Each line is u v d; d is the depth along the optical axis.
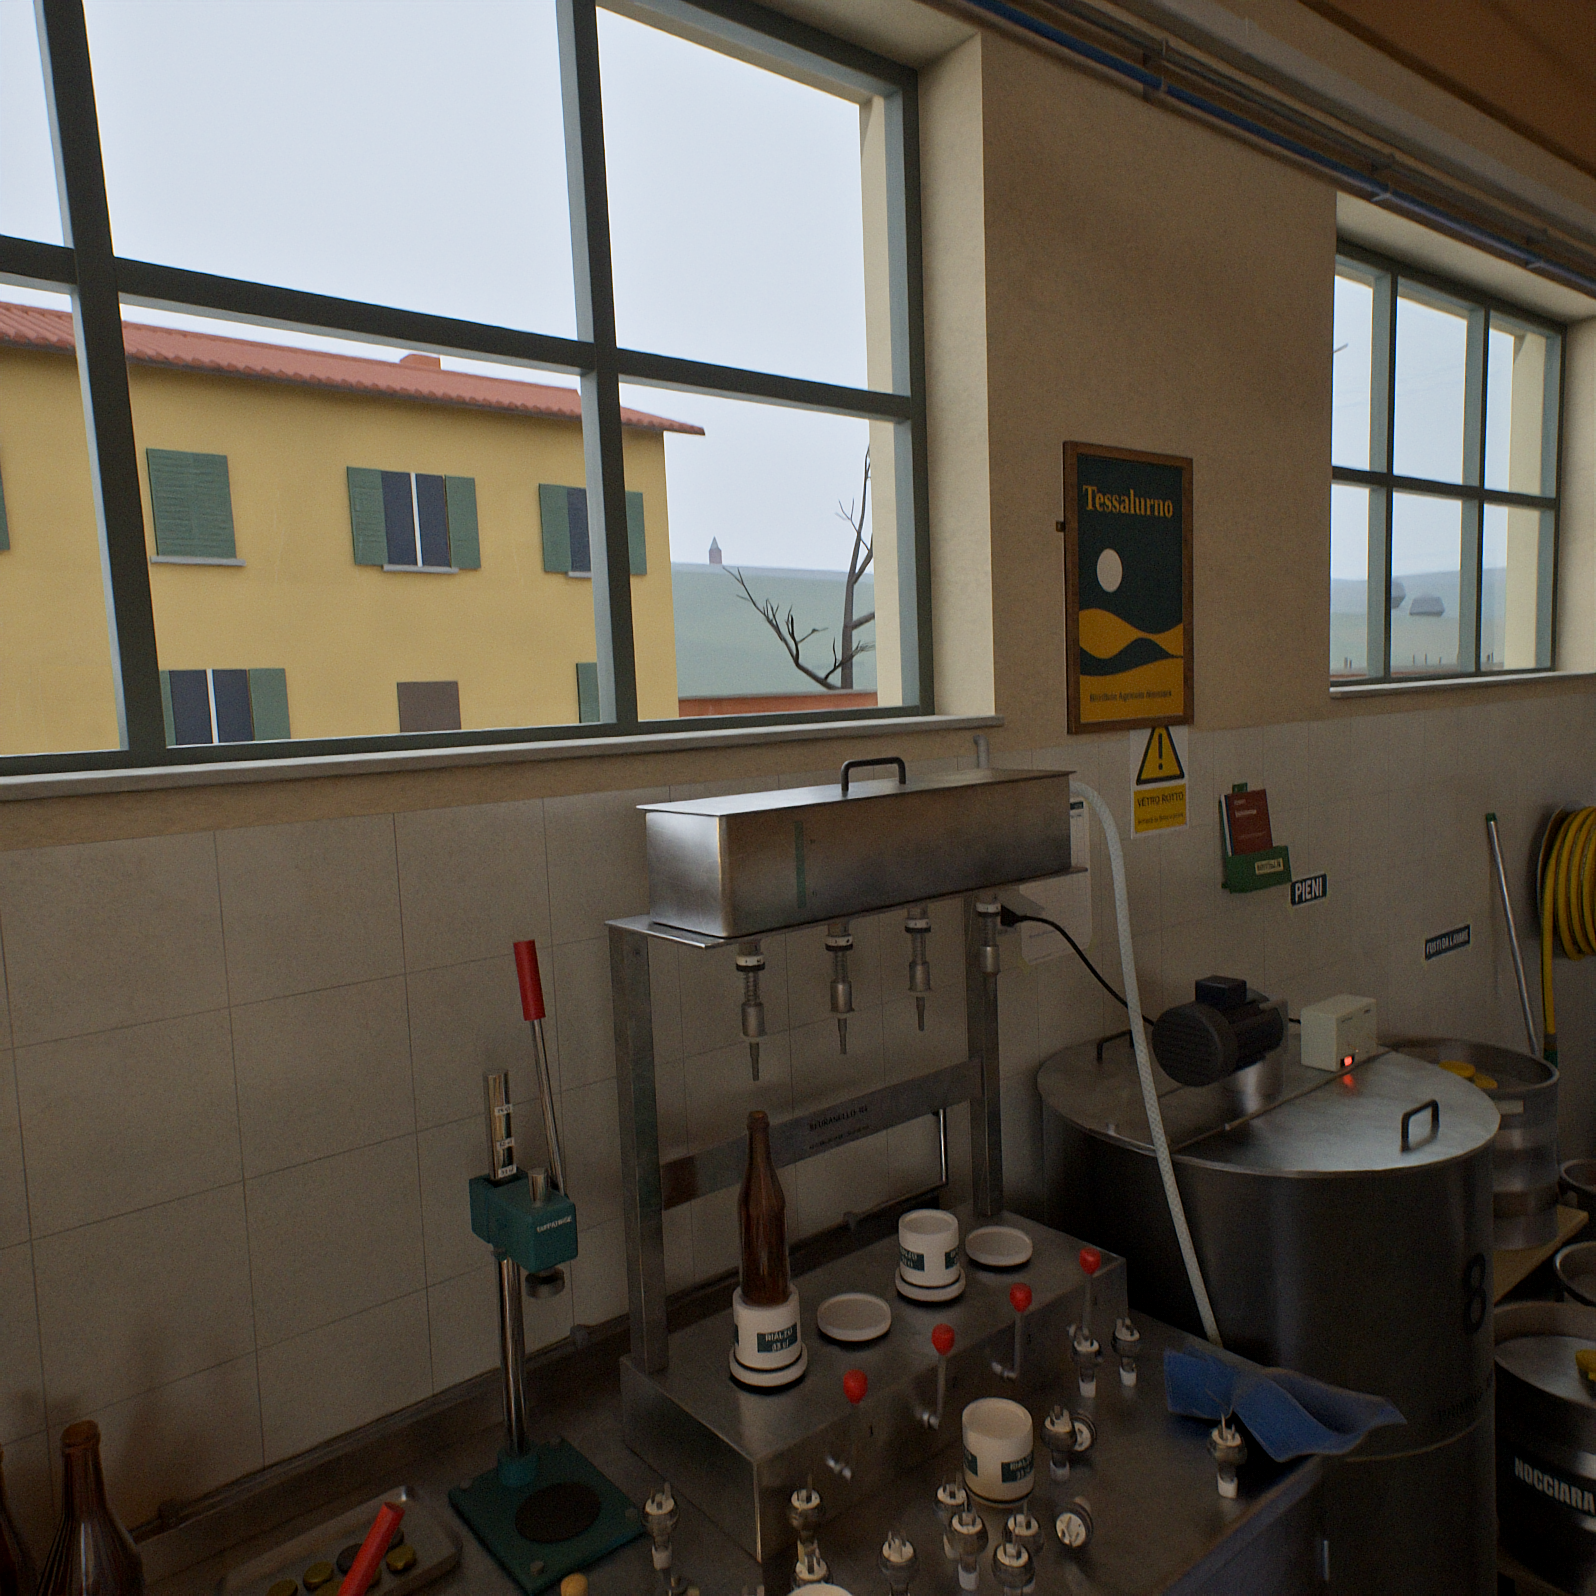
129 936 1.294
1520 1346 2.468
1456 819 3.379
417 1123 1.505
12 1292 1.247
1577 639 4.087
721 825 1.289
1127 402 2.347
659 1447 1.450
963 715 2.184
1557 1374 2.358
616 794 1.662
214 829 1.341
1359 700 2.997
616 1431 1.544
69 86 1.353
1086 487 2.269
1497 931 3.591
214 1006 1.350
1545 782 3.762
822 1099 1.933
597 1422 1.564
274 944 1.387
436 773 1.498
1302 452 2.765
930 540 2.230
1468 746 3.404
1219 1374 1.521
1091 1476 1.422
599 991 1.661
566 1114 1.638
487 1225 1.389
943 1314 1.576
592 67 1.749
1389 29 2.825
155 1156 1.321
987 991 1.826
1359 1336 1.734
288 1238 1.414
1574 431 4.042
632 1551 1.332
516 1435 1.432
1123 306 2.322
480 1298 1.572
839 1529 1.351
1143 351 2.370
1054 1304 1.607
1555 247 3.484
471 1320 1.566
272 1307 1.408
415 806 1.483
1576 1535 2.225
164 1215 1.330
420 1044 1.502
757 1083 1.846
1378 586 3.371
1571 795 3.900
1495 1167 2.680
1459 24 3.038
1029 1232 1.797
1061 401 2.222
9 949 1.228
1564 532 4.088
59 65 1.347
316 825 1.409
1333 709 2.918
